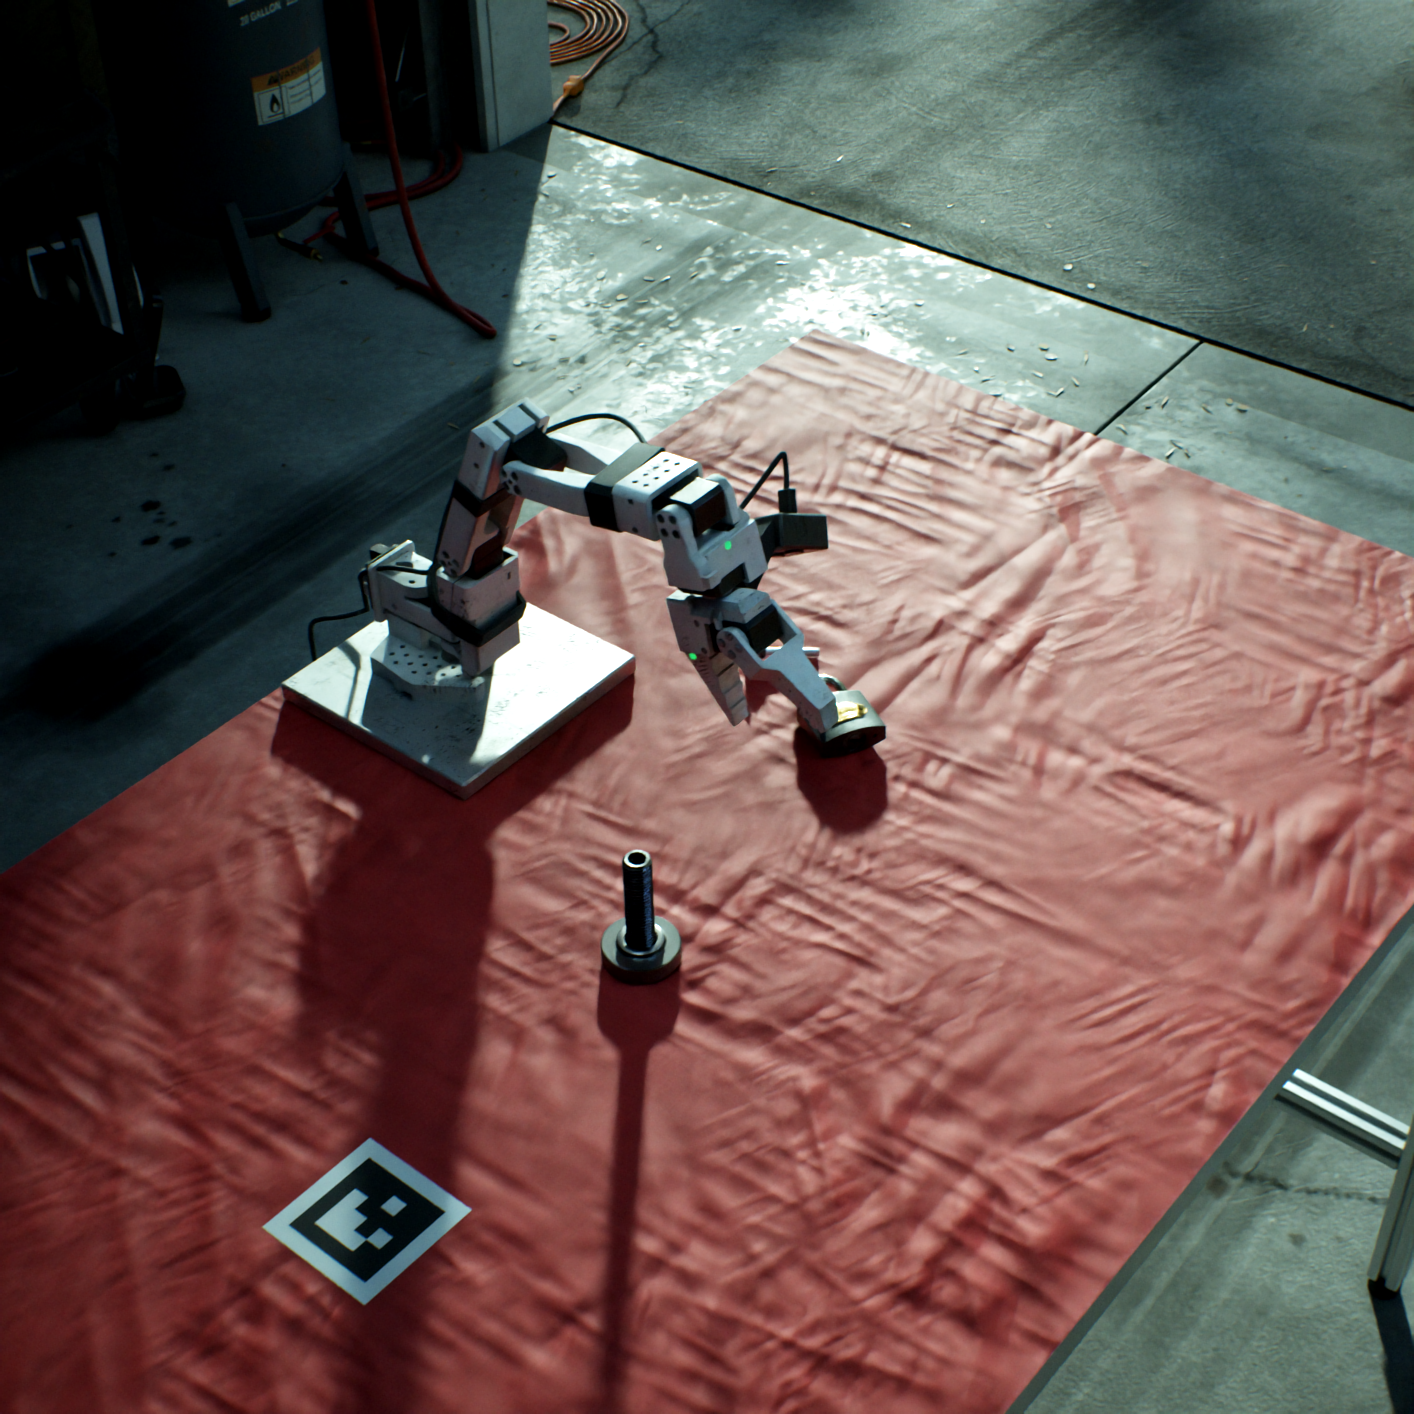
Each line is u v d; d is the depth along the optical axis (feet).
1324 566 5.806
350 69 14.096
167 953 4.791
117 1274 4.161
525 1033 4.605
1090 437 6.283
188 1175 4.335
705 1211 4.255
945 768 5.219
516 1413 3.927
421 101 13.338
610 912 4.870
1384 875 4.930
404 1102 4.469
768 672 4.603
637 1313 4.082
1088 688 5.437
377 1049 4.577
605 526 4.624
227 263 11.999
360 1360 4.013
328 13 13.816
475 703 5.341
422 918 4.863
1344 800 5.118
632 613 5.687
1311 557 5.837
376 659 5.395
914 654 5.546
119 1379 3.989
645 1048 4.570
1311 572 5.787
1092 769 5.210
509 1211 4.261
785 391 6.487
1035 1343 4.024
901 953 4.766
